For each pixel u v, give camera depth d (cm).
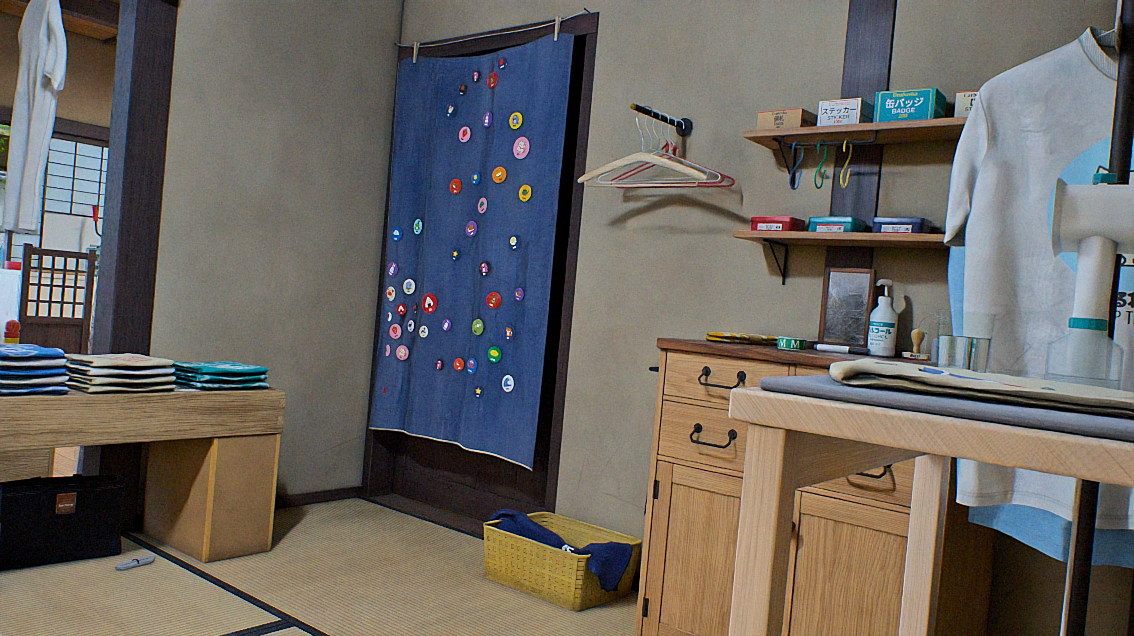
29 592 217.9
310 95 315.5
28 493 233.8
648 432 264.0
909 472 171.5
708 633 198.2
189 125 281.6
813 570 183.4
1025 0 203.6
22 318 468.3
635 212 270.5
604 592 246.9
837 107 219.1
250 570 248.7
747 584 75.7
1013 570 200.0
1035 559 197.3
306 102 314.4
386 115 342.8
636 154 244.5
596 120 281.7
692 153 258.5
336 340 332.7
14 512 232.0
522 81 300.6
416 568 263.7
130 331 271.6
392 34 341.9
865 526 176.5
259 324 306.8
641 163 269.9
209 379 251.8
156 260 276.2
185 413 242.2
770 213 241.9
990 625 202.5
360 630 212.5
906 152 219.3
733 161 249.8
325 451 332.8
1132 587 181.5
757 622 74.9
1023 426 64.0
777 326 239.1
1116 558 130.4
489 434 303.7
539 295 290.9
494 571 257.9
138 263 271.9
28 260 468.3
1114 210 98.2
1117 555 130.3
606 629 227.6
